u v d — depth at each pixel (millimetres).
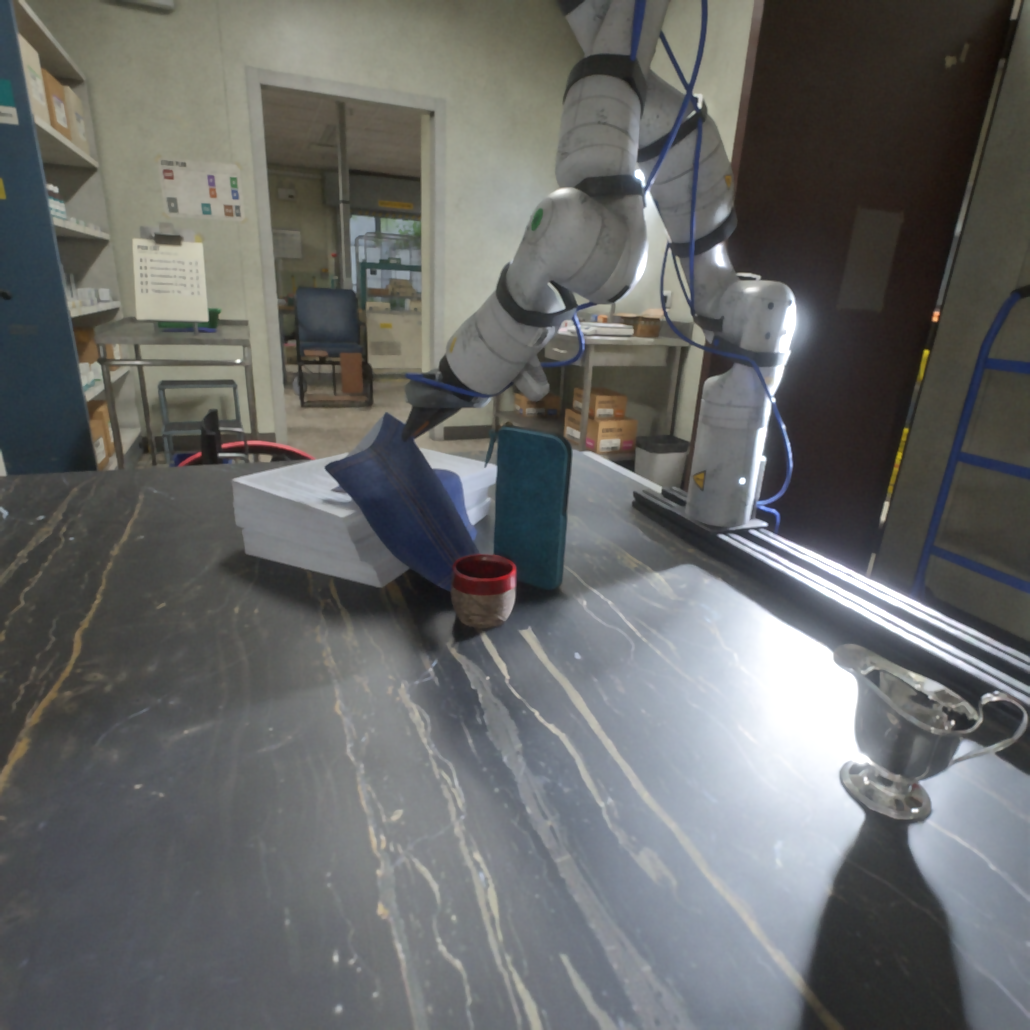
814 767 485
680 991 323
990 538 2031
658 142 666
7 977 314
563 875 384
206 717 506
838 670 616
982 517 2049
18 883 362
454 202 4094
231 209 3648
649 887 379
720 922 360
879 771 452
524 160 4172
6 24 2197
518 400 4451
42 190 2379
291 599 700
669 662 616
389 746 484
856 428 2197
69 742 472
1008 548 1984
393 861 388
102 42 3207
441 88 3850
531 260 507
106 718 499
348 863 385
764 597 762
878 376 2155
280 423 4136
